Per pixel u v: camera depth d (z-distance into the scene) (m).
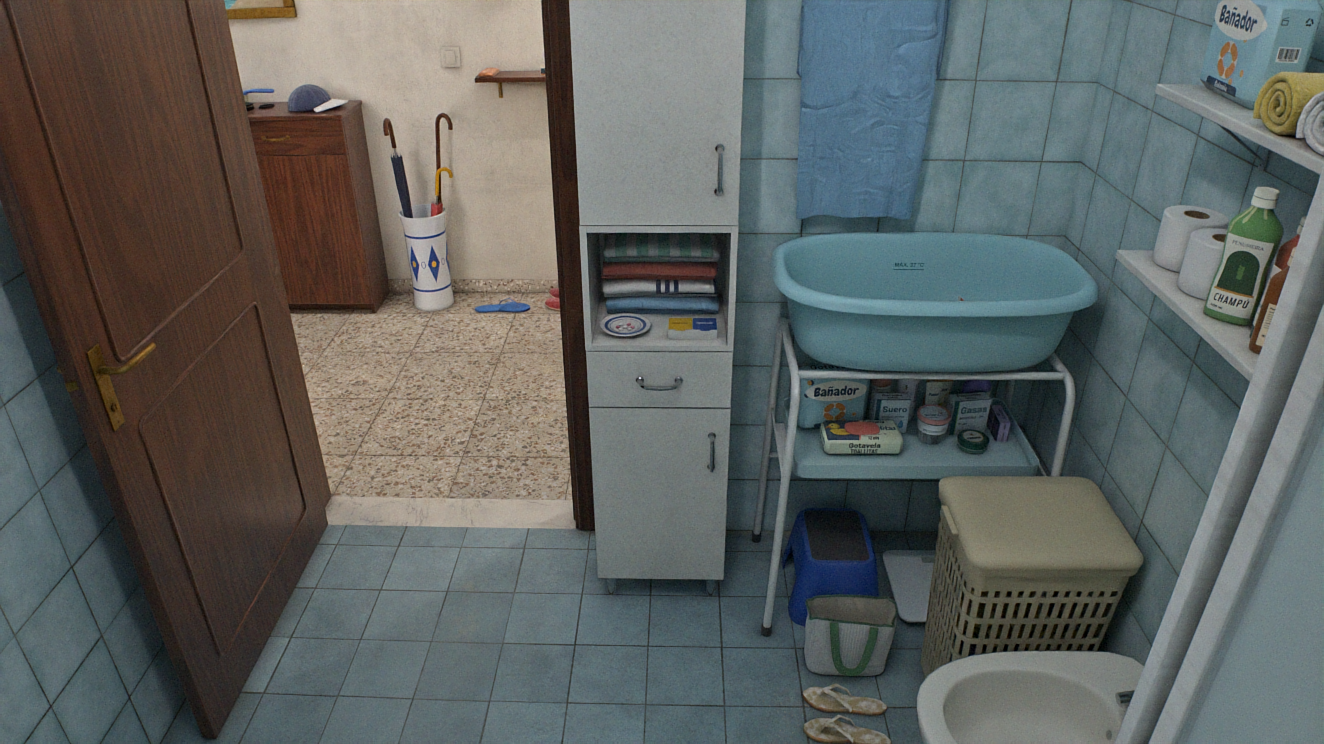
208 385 2.146
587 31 1.831
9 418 1.664
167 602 1.963
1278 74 1.213
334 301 4.271
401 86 4.034
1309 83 1.176
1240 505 0.401
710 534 2.463
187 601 2.047
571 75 2.184
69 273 1.631
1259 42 1.309
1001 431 2.379
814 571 2.443
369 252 4.222
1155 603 1.875
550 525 2.908
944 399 2.463
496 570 2.722
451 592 2.639
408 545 2.826
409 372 3.806
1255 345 1.305
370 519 2.941
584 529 2.876
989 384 2.438
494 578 2.691
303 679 2.350
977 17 2.096
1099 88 2.144
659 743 2.171
